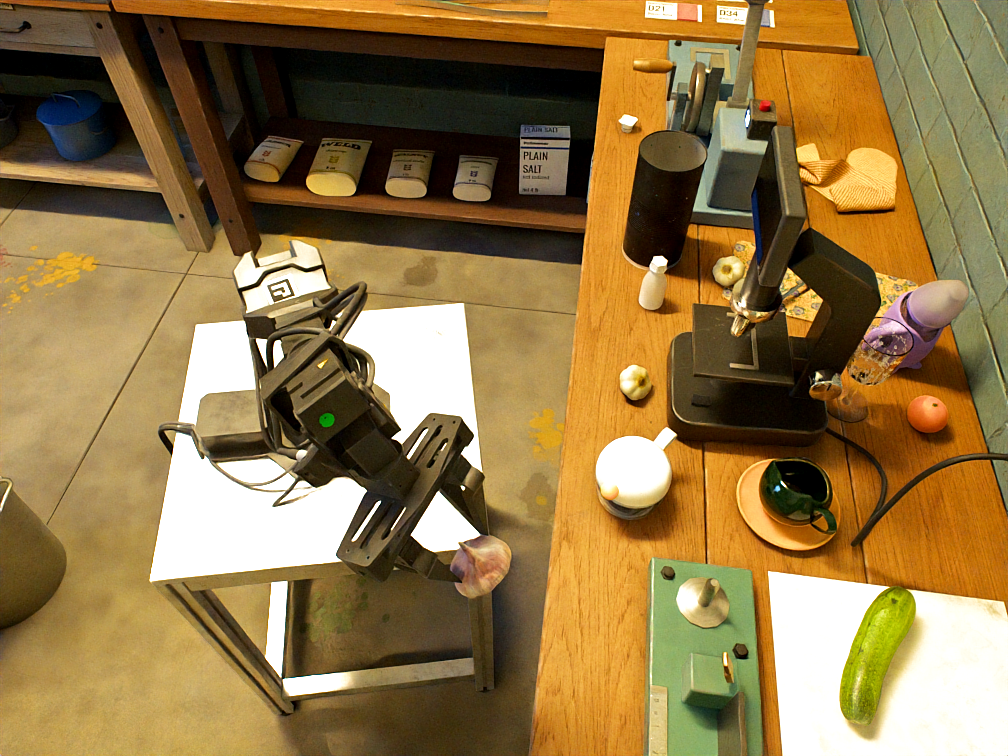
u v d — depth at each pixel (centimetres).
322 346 59.6
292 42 191.3
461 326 134.7
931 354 113.7
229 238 248.5
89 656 173.9
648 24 173.0
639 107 152.9
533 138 227.2
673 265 124.8
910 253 127.1
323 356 59.2
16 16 195.4
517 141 261.3
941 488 99.7
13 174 250.0
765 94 155.9
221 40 193.7
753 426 100.2
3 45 203.3
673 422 102.6
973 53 120.1
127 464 205.1
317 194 243.8
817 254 82.9
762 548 94.4
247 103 272.3
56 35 198.2
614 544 94.7
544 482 202.0
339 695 168.8
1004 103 109.3
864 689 80.3
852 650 84.2
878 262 125.7
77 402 217.7
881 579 92.0
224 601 181.9
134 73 204.2
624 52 165.7
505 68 252.5
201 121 212.8
